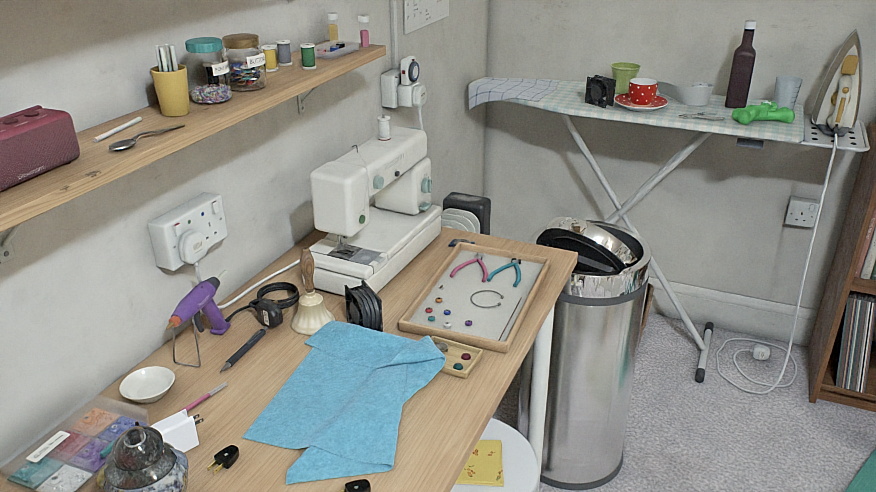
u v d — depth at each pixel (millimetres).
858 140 1969
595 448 1904
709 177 2448
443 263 1518
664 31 2306
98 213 1113
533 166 2692
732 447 2105
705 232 2537
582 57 2446
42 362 1069
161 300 1276
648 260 1721
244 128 1400
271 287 1456
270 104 1215
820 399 2294
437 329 1304
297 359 1260
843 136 1987
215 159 1339
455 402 1159
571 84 2389
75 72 1029
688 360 2475
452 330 1325
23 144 860
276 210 1550
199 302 1231
